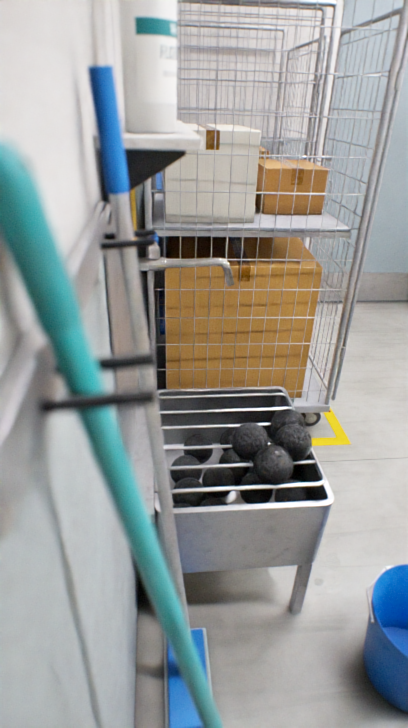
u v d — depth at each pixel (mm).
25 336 285
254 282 1662
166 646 1219
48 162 355
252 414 1556
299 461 1189
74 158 469
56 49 392
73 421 431
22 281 239
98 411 287
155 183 2088
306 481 1263
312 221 1686
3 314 245
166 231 1560
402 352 2752
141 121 656
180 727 1049
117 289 837
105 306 708
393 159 2921
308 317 1754
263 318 1800
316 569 1450
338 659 1214
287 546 1150
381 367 2587
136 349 652
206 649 1216
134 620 1177
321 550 1513
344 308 1736
